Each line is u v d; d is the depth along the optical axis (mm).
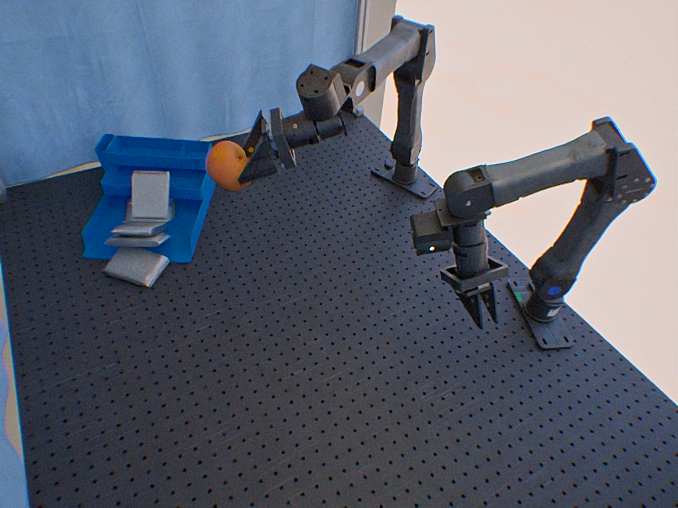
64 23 1061
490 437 845
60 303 986
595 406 899
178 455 791
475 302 849
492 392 905
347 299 1038
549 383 926
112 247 1094
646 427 877
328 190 1292
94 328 955
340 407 875
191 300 1010
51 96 1150
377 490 772
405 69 1010
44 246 1090
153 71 1219
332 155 1406
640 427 876
